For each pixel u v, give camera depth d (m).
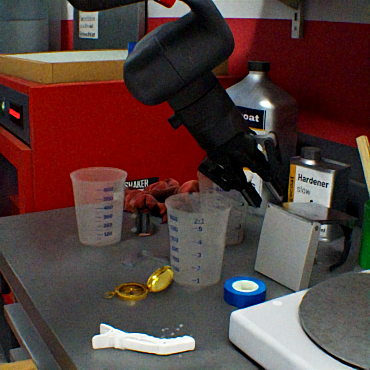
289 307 0.634
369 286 0.659
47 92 1.072
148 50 0.648
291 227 0.783
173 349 0.620
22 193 1.123
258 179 1.059
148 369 0.595
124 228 1.008
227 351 0.633
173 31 0.643
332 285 0.663
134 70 0.648
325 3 1.066
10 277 0.847
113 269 0.841
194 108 0.743
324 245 0.949
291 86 1.194
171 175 1.268
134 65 0.650
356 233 1.006
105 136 1.161
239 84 1.083
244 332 0.604
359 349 0.524
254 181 1.064
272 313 0.621
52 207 1.142
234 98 1.073
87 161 1.155
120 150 1.187
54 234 0.970
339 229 0.978
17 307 1.011
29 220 1.033
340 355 0.519
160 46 0.643
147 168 1.232
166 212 1.043
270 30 1.227
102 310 0.719
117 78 1.178
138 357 0.617
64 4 2.395
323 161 1.000
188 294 0.770
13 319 0.967
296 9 1.124
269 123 1.024
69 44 2.387
